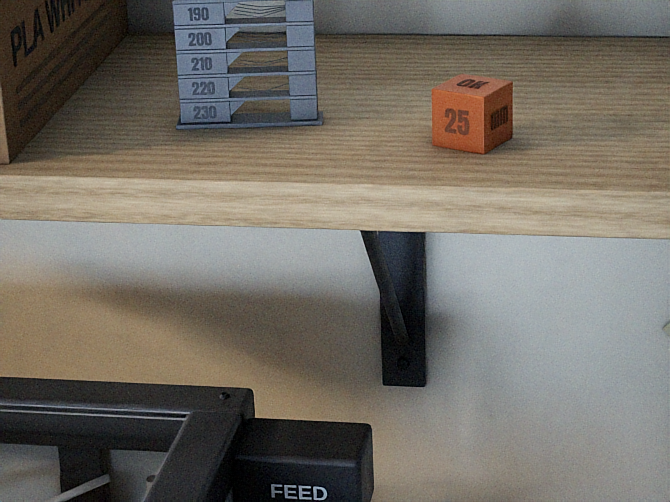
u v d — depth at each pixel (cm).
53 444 81.5
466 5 88.1
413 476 99.0
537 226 67.9
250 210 69.7
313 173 69.9
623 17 86.9
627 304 92.7
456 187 67.9
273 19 74.6
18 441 81.8
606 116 75.3
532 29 87.9
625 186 67.2
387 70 83.0
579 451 96.6
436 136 72.2
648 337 93.3
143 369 99.4
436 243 93.3
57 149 73.8
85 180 70.5
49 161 72.4
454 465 98.3
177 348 98.5
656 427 95.2
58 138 75.2
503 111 71.8
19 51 73.2
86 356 99.7
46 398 80.9
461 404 96.7
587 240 91.8
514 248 92.6
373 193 68.5
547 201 67.4
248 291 96.3
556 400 95.6
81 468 82.8
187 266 96.4
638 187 67.1
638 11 86.7
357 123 75.6
